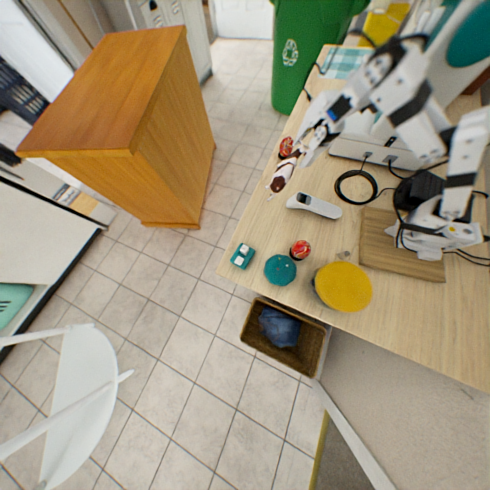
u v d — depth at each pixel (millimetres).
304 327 965
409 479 350
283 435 813
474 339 291
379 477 394
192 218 1137
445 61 253
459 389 328
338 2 980
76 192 1094
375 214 377
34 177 903
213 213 1324
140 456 841
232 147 1570
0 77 1494
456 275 330
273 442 808
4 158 765
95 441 755
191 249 1230
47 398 978
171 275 1173
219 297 1084
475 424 292
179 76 850
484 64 242
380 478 392
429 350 292
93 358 882
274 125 1619
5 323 1030
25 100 1668
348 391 605
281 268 327
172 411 893
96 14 1218
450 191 212
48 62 1284
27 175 878
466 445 293
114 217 1409
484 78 463
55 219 1015
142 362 994
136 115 616
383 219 371
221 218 1299
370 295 258
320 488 738
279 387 883
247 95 1839
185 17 1461
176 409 895
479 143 165
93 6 1191
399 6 1716
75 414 800
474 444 285
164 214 1118
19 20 1062
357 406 543
